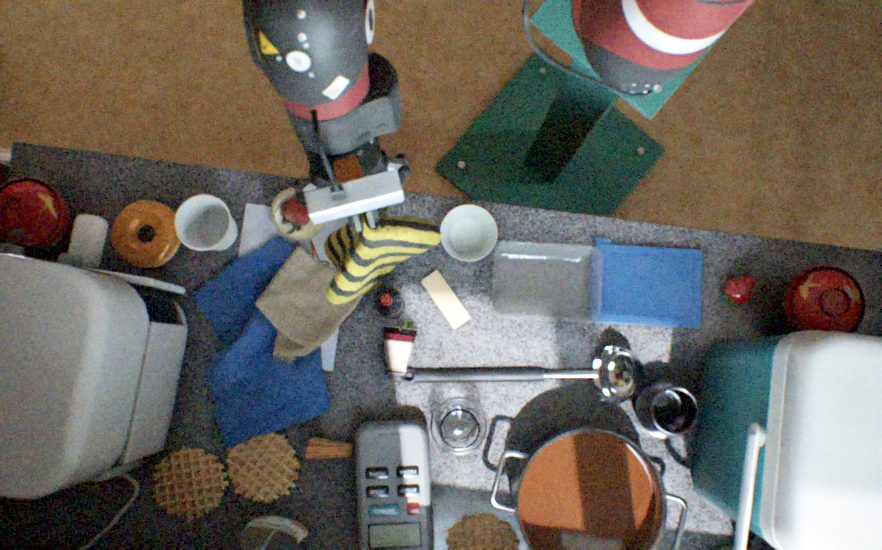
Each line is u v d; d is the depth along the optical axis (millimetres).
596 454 1097
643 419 1115
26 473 835
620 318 1162
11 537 1140
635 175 2057
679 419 1148
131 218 1151
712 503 1072
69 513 1143
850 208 2061
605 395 1141
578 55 1171
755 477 922
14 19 2113
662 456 1151
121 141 2079
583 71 1367
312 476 1148
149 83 2095
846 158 2075
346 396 1160
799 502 818
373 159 774
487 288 1176
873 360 828
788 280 1178
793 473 832
